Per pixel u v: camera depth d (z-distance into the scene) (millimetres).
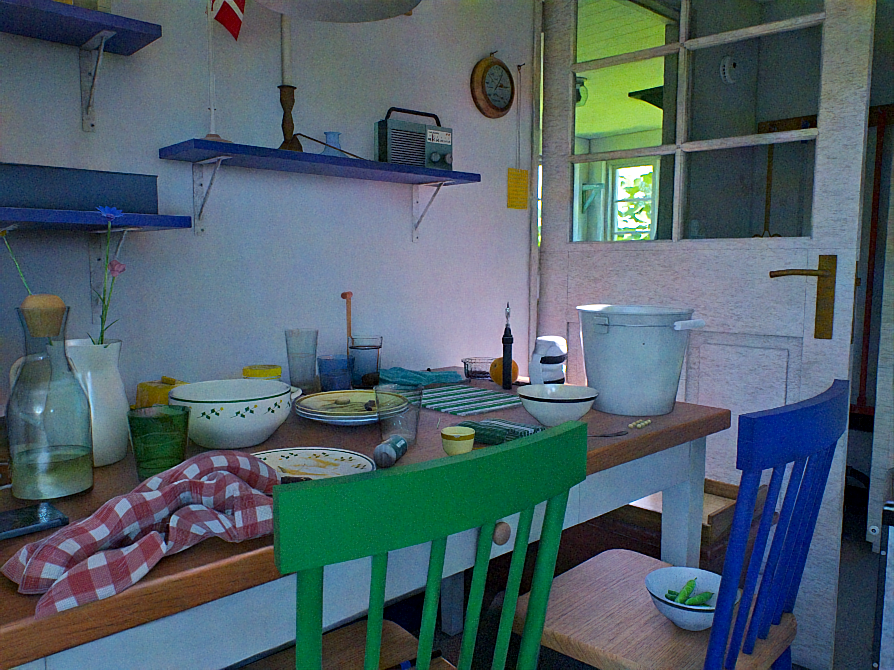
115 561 628
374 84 1778
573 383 2224
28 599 610
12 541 737
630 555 1433
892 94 2815
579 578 1327
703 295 1917
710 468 1947
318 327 1723
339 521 609
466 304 2060
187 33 1452
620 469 1229
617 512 1635
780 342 1808
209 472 784
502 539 986
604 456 1125
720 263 1881
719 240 1882
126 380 1425
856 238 1666
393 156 1705
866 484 2754
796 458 937
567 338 2219
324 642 1100
